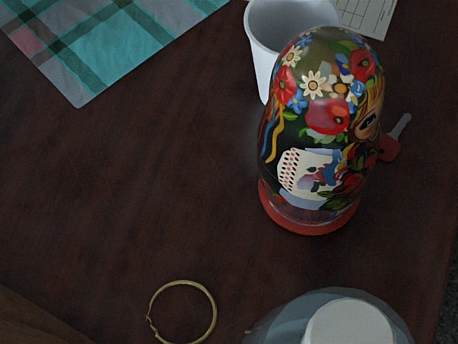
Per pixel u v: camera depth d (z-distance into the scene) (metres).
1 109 0.577
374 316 0.231
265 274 0.504
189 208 0.530
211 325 0.483
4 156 0.555
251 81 0.585
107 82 0.586
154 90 0.582
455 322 1.402
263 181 0.485
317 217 0.484
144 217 0.527
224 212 0.528
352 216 0.524
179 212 0.529
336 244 0.513
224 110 0.571
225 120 0.567
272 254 0.511
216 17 0.619
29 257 0.513
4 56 0.604
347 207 0.484
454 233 0.516
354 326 0.230
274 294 0.496
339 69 0.382
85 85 0.585
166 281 0.503
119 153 0.554
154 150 0.555
